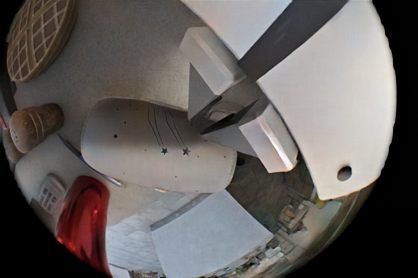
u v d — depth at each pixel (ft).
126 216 0.559
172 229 3.263
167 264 1.788
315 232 6.379
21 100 0.266
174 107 0.542
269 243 2.150
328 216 7.103
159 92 0.609
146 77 0.578
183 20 0.620
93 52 0.465
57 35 0.290
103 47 0.482
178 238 2.834
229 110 0.780
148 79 0.583
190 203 4.184
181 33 0.623
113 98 0.382
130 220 3.300
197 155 0.343
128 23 0.515
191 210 3.850
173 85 0.633
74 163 0.442
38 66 0.261
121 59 0.524
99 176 0.501
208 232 2.774
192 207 3.973
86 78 0.463
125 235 3.166
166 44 0.600
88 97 0.474
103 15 0.457
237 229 2.511
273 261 6.009
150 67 0.581
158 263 3.895
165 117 0.390
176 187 0.334
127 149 0.292
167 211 3.899
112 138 0.287
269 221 8.563
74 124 0.448
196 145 0.356
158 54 0.590
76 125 0.452
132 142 0.301
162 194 0.651
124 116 0.330
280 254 6.737
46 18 0.239
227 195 3.840
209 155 0.354
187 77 0.658
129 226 3.271
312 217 9.469
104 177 0.488
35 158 0.306
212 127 0.259
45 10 0.220
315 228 7.118
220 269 1.427
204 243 2.421
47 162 0.355
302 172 4.916
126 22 0.510
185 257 2.031
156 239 2.929
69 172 0.423
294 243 7.263
